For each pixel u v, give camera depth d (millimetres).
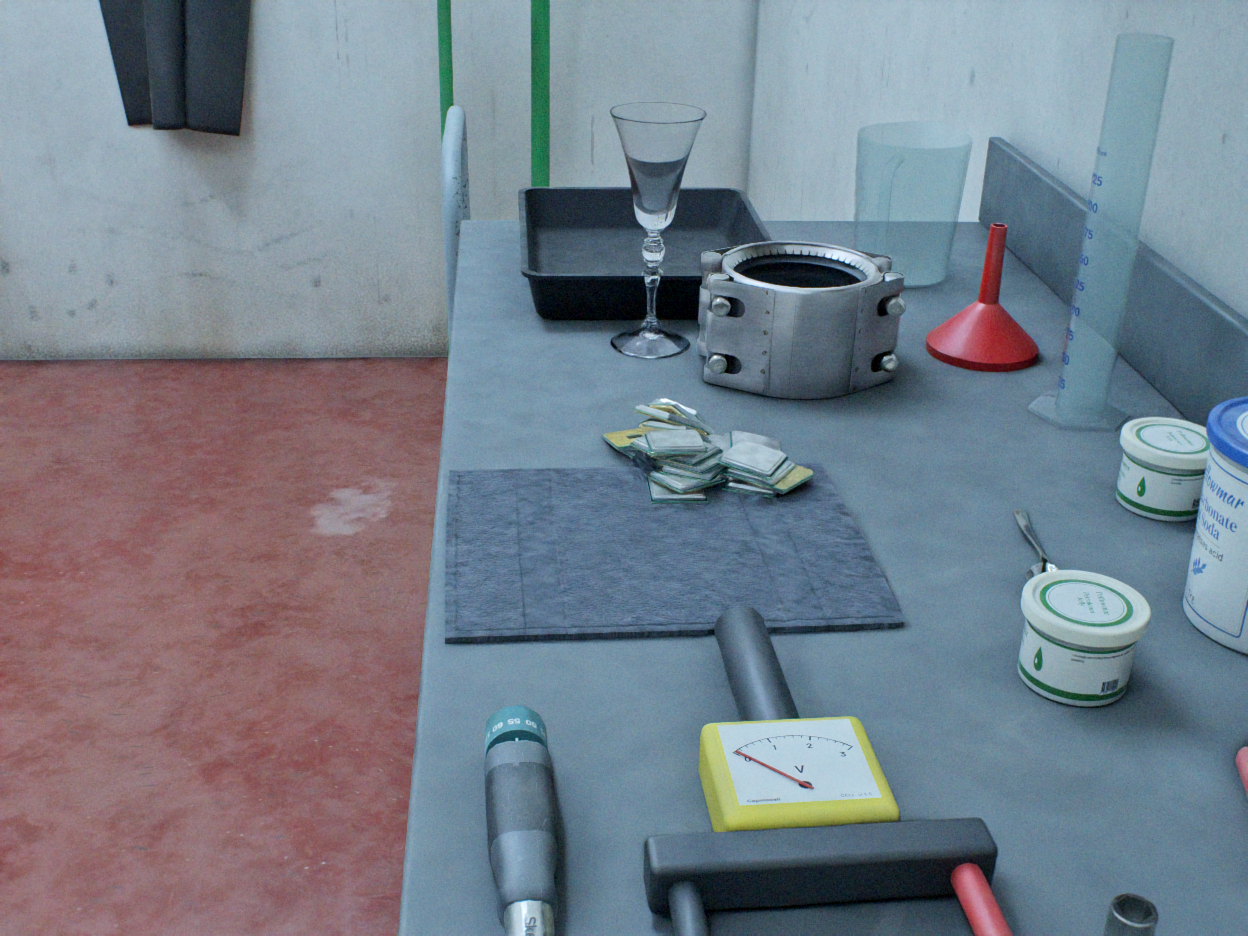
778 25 3011
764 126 3191
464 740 756
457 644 839
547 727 768
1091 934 639
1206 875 675
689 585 898
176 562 2617
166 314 3457
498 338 1291
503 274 1454
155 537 2699
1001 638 859
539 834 646
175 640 2385
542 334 1303
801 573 915
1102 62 1377
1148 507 1001
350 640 2399
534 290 1316
